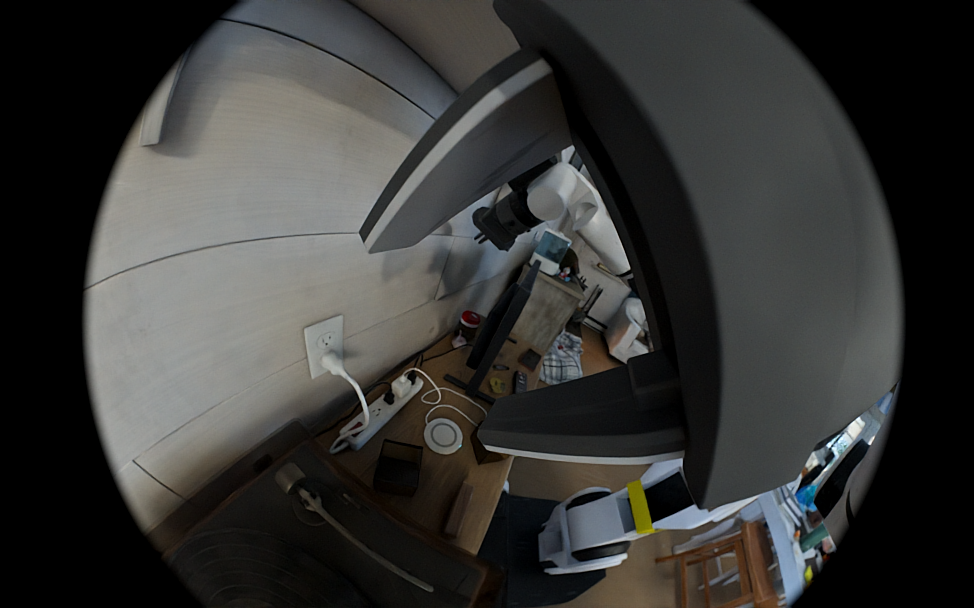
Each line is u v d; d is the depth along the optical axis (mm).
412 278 450
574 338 2388
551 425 54
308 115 112
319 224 200
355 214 239
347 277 285
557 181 289
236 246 120
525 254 1519
